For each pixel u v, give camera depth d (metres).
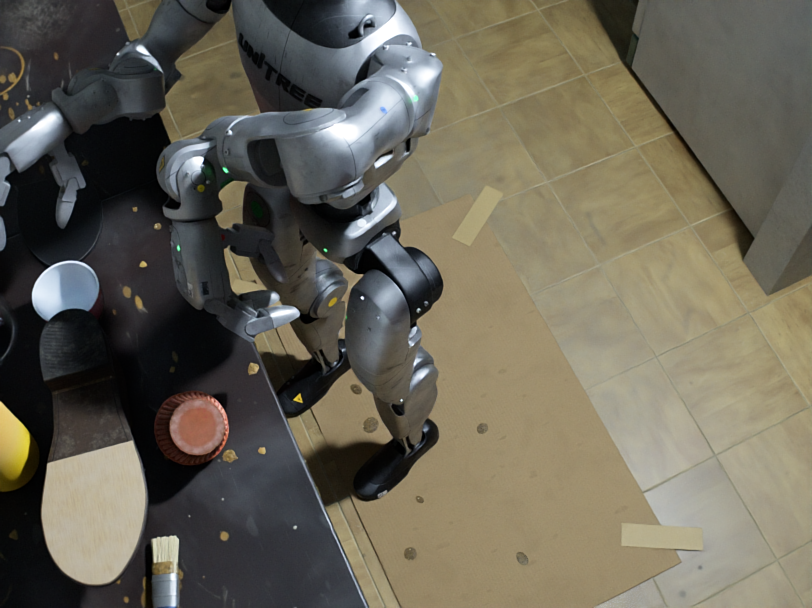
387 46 0.961
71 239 1.148
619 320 2.094
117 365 1.031
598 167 2.280
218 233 0.929
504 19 2.500
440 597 1.826
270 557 0.976
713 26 1.984
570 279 2.142
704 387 2.017
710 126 2.153
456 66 2.428
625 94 2.380
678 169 2.274
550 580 1.836
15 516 0.997
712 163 2.207
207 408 0.975
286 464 1.021
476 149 2.308
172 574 0.955
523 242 2.188
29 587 0.962
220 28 2.503
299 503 1.002
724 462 1.940
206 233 0.920
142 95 1.032
